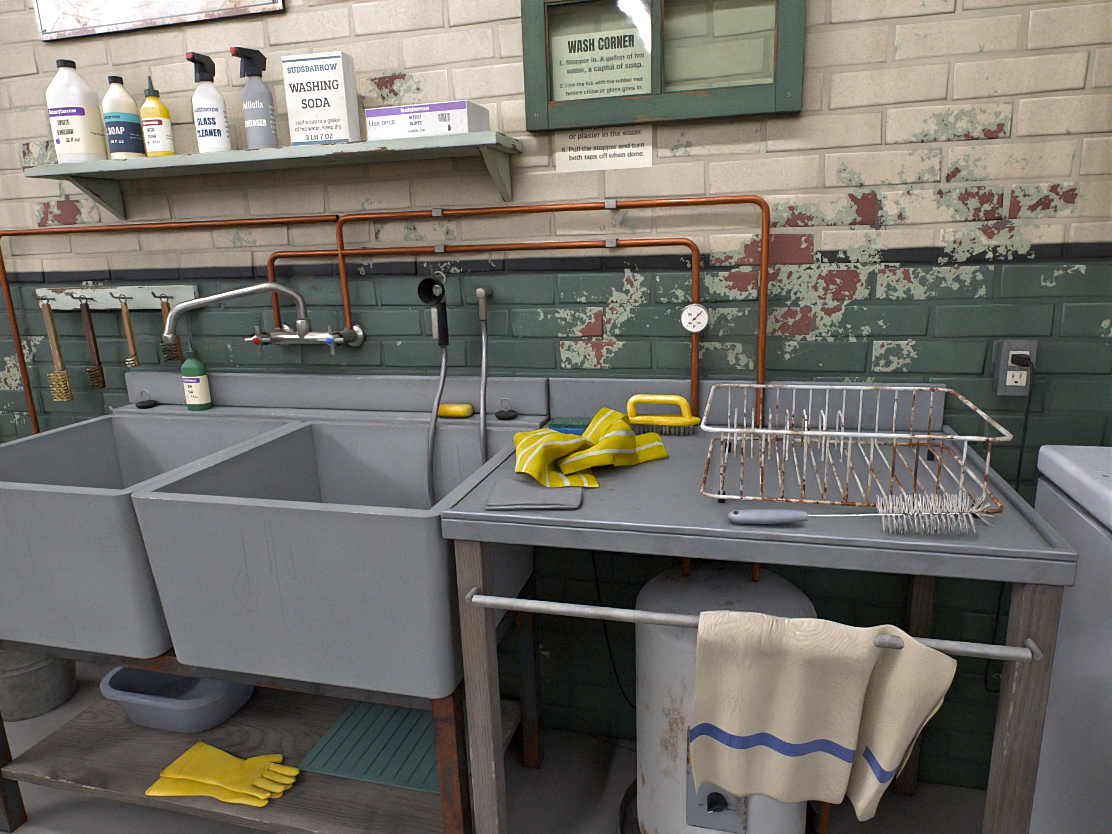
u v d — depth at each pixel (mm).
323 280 1768
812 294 1492
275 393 1842
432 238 1672
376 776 1523
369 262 1724
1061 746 1241
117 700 1665
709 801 1290
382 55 1600
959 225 1397
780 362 1539
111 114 1666
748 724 994
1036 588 913
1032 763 967
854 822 1577
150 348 1944
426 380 1726
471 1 1523
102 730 1712
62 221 1919
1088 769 1142
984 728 1617
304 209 1734
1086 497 1176
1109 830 1072
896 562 941
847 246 1453
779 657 979
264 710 1766
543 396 1661
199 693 1837
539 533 1063
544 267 1620
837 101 1396
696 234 1523
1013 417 1451
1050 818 1276
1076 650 1195
